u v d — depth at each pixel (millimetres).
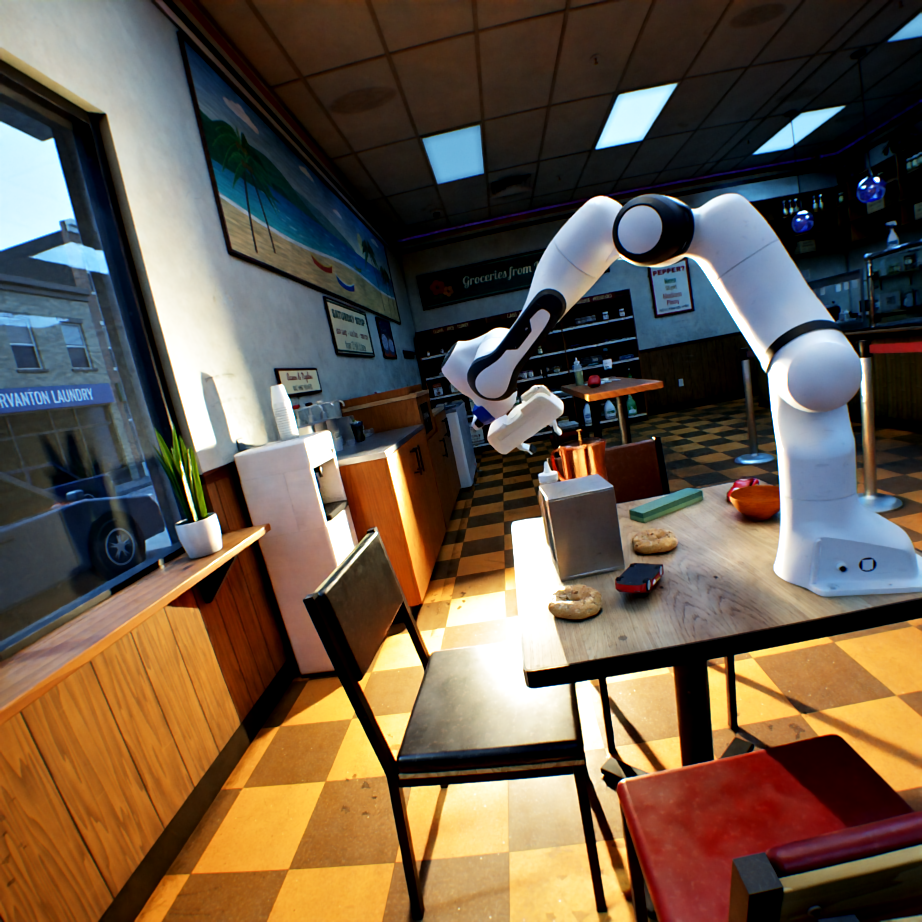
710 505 1176
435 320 7450
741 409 6488
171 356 1745
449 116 3979
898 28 3614
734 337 7241
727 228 670
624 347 7362
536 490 4576
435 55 3137
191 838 1373
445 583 2915
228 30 2522
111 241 1611
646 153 5596
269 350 2553
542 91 3849
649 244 693
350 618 973
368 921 1056
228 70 2551
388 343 5426
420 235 7185
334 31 2720
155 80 1871
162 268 1765
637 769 1293
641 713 1545
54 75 1359
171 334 1763
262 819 1407
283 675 2100
